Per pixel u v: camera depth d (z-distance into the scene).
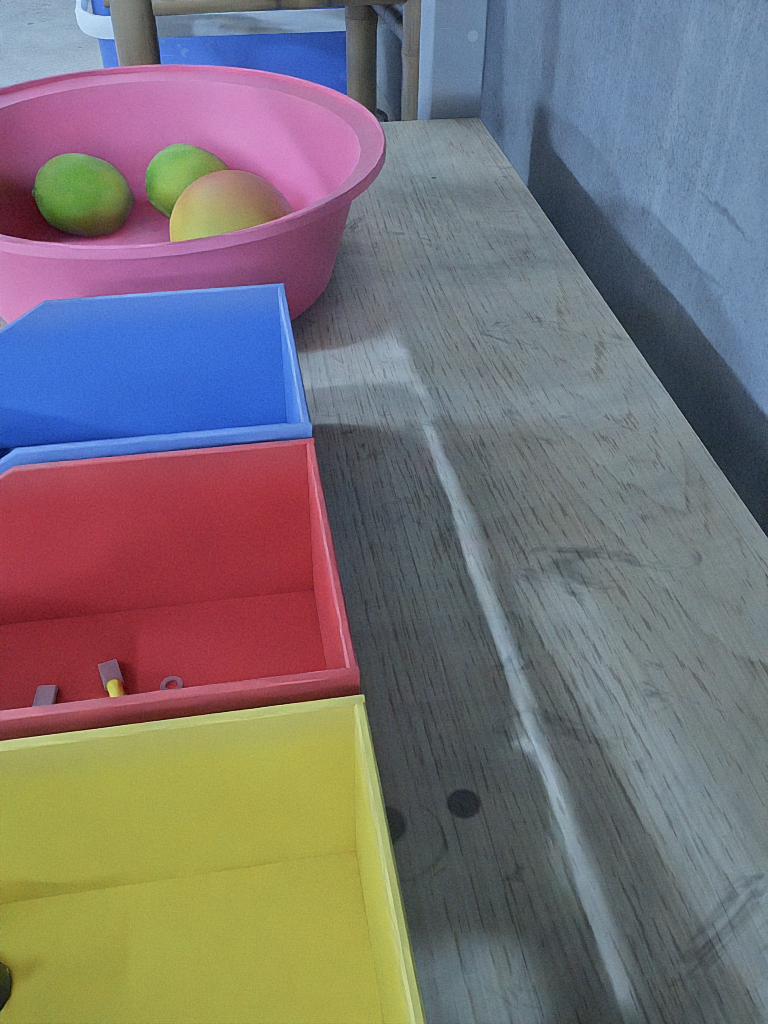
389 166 0.709
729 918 0.286
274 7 0.865
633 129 0.644
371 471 0.442
